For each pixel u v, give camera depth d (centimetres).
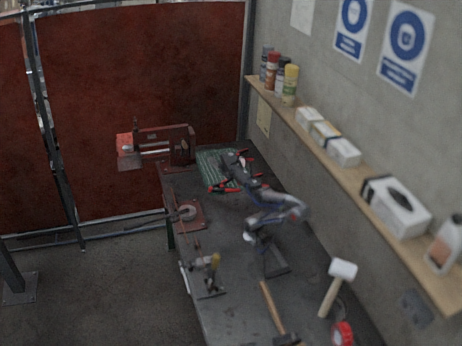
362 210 110.6
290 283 153.6
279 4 175.1
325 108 153.5
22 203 254.2
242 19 228.8
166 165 215.9
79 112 434.4
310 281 154.5
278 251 167.9
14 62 543.8
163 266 265.9
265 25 196.6
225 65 244.4
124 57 643.1
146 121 406.6
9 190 243.0
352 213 146.1
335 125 148.3
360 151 134.4
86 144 394.4
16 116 216.5
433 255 89.4
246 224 165.5
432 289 84.8
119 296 240.7
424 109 98.4
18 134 220.4
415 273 89.4
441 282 86.6
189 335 221.3
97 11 598.2
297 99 173.5
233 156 169.4
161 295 244.8
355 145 137.0
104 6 597.5
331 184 159.2
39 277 244.8
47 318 218.2
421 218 97.4
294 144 188.7
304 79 166.5
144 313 231.7
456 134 87.8
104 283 248.2
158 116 336.6
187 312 235.4
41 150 259.9
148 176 353.4
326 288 152.0
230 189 200.1
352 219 146.7
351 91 133.1
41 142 245.9
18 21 541.7
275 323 137.1
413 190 109.0
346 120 139.9
